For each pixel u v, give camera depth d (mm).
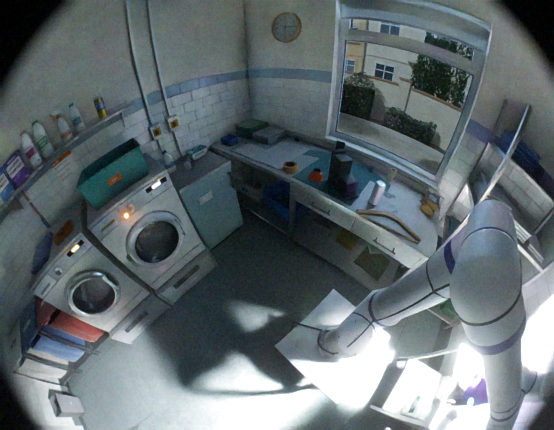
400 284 490
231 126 1793
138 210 897
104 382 837
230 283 1688
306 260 1851
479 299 142
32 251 552
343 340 580
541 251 359
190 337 1326
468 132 670
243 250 1935
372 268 1497
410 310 442
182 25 727
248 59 1370
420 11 357
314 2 656
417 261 902
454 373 482
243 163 2250
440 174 1041
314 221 1703
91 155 830
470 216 272
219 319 1456
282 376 1152
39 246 498
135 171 826
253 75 1489
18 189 293
